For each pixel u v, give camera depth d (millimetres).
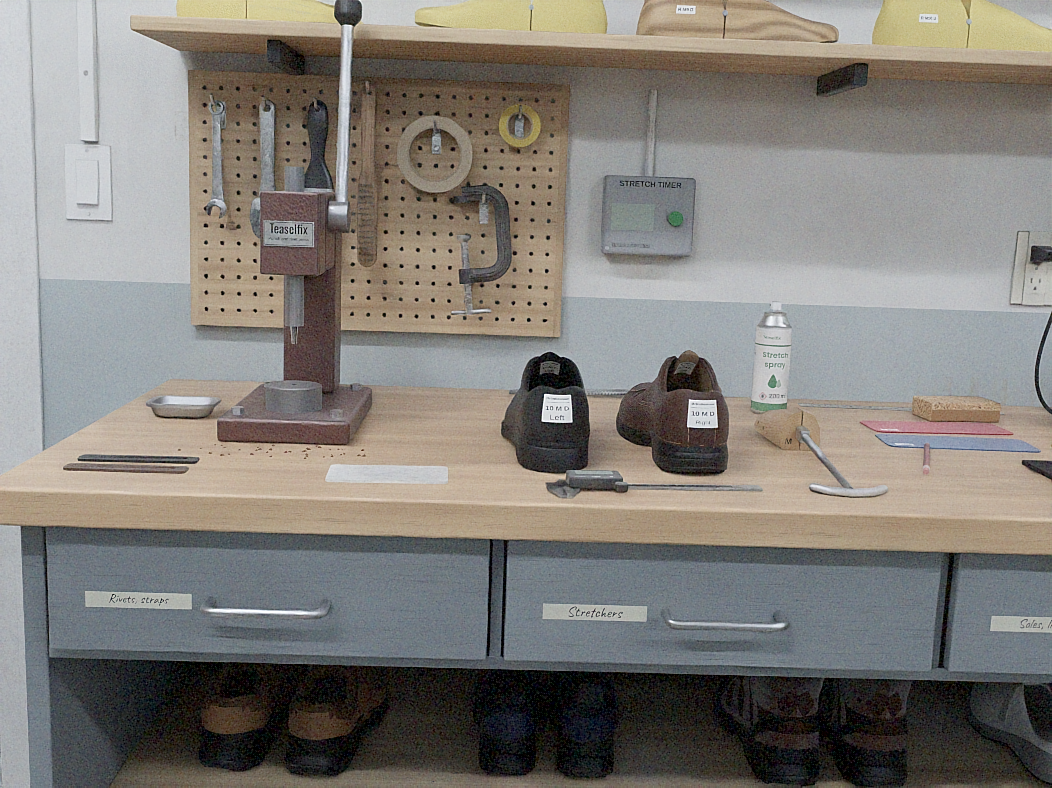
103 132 1803
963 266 1866
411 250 1824
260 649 1246
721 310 1870
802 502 1238
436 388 1861
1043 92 1823
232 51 1759
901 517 1206
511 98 1788
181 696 1745
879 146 1832
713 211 1843
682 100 1813
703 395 1322
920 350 1887
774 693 1525
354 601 1240
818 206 1845
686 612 1249
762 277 1862
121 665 1519
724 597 1247
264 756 1558
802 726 1523
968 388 1900
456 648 1251
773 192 1840
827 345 1883
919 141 1832
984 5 1598
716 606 1249
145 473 1258
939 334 1884
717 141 1825
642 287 1861
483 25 1571
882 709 1523
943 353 1889
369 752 1593
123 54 1785
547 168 1807
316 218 1418
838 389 1895
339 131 1504
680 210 1807
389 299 1836
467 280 1792
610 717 1538
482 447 1446
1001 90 1821
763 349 1721
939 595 1275
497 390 1863
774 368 1719
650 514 1199
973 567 1248
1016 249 1859
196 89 1776
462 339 1869
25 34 1766
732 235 1850
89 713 1402
